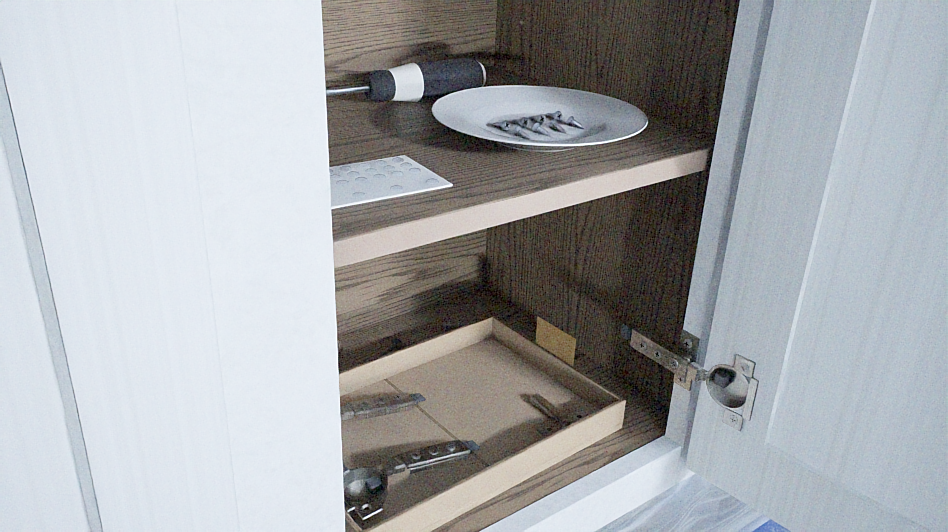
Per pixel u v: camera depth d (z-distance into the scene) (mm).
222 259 347
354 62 690
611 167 522
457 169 509
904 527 525
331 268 382
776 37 499
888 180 478
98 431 319
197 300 323
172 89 287
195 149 322
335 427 421
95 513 335
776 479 587
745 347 576
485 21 756
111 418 321
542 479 612
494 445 637
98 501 331
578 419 666
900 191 474
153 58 280
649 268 678
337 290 769
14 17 252
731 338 582
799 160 509
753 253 550
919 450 508
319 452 421
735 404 602
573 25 683
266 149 340
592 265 734
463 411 675
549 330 715
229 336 363
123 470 332
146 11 273
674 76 610
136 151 288
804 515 578
